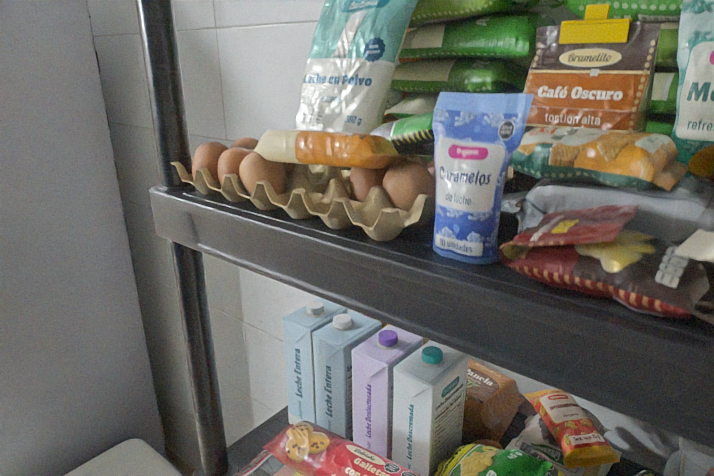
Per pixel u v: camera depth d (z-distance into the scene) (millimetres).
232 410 1566
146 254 1654
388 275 386
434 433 642
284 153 443
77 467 1493
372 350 682
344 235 430
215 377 681
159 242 1574
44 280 1310
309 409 790
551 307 306
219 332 1486
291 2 967
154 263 1635
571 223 336
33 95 1203
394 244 408
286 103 1050
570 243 298
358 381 692
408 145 492
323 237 426
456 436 699
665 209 337
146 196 1547
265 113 1100
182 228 559
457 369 650
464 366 666
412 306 379
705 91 394
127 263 1479
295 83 1018
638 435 762
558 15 676
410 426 652
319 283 441
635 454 773
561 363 314
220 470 724
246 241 494
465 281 341
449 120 363
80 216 1347
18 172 1212
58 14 1207
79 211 1342
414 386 626
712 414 266
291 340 770
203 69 1198
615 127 432
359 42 587
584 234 308
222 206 517
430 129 459
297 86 1017
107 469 1439
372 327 739
